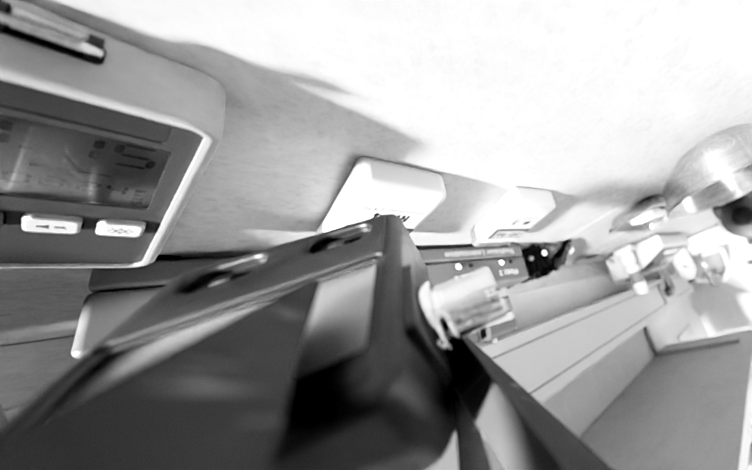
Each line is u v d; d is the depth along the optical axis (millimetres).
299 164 136
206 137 84
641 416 532
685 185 258
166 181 96
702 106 211
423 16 95
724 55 165
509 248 364
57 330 204
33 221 91
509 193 226
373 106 120
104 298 140
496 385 61
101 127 75
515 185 230
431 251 281
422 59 108
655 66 154
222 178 129
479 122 150
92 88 67
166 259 164
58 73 63
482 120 149
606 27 122
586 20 115
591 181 275
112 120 74
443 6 94
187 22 77
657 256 764
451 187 200
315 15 85
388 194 147
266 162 128
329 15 86
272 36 86
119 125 76
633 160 261
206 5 75
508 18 104
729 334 853
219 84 91
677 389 595
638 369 804
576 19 114
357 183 138
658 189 376
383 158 151
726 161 229
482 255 326
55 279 154
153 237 118
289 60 94
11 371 196
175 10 74
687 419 465
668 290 1049
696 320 1387
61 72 64
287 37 88
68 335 216
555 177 240
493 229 252
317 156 135
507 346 451
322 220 186
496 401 59
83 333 132
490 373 64
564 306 692
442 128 145
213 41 83
